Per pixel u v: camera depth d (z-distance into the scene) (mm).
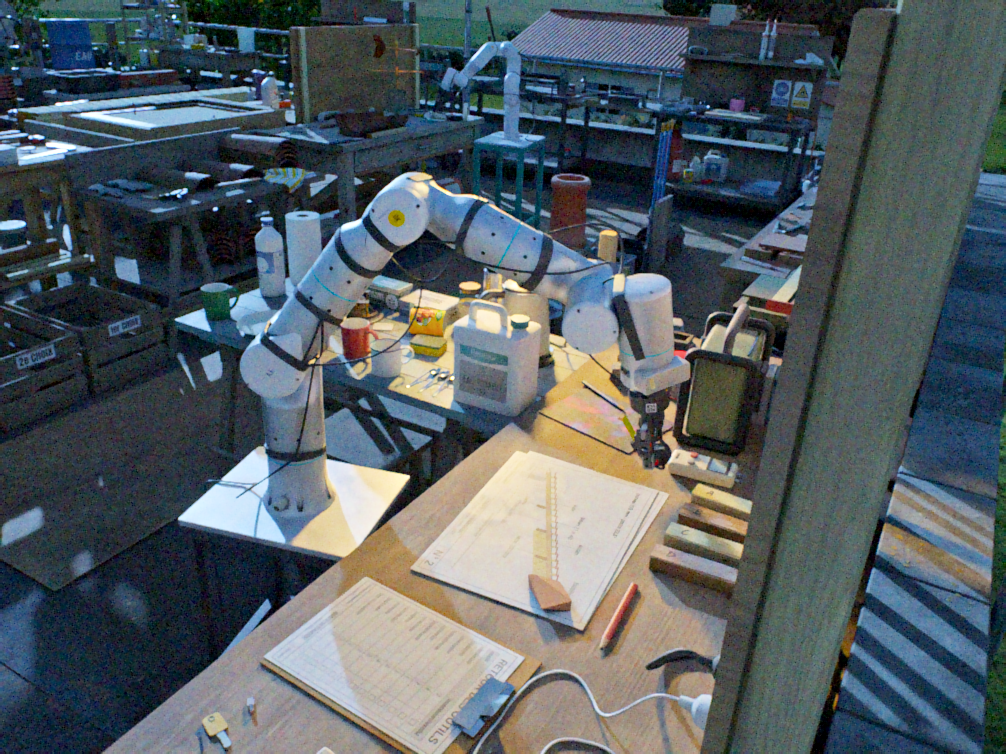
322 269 1473
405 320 2547
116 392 3595
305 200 4463
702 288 5197
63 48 9189
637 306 1382
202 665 1892
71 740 1979
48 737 1984
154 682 2150
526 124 8246
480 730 1037
